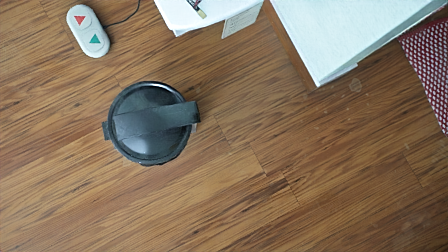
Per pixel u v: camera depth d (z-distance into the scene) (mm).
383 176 1726
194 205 1689
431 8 1037
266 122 1732
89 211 1673
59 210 1670
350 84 1760
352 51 1277
